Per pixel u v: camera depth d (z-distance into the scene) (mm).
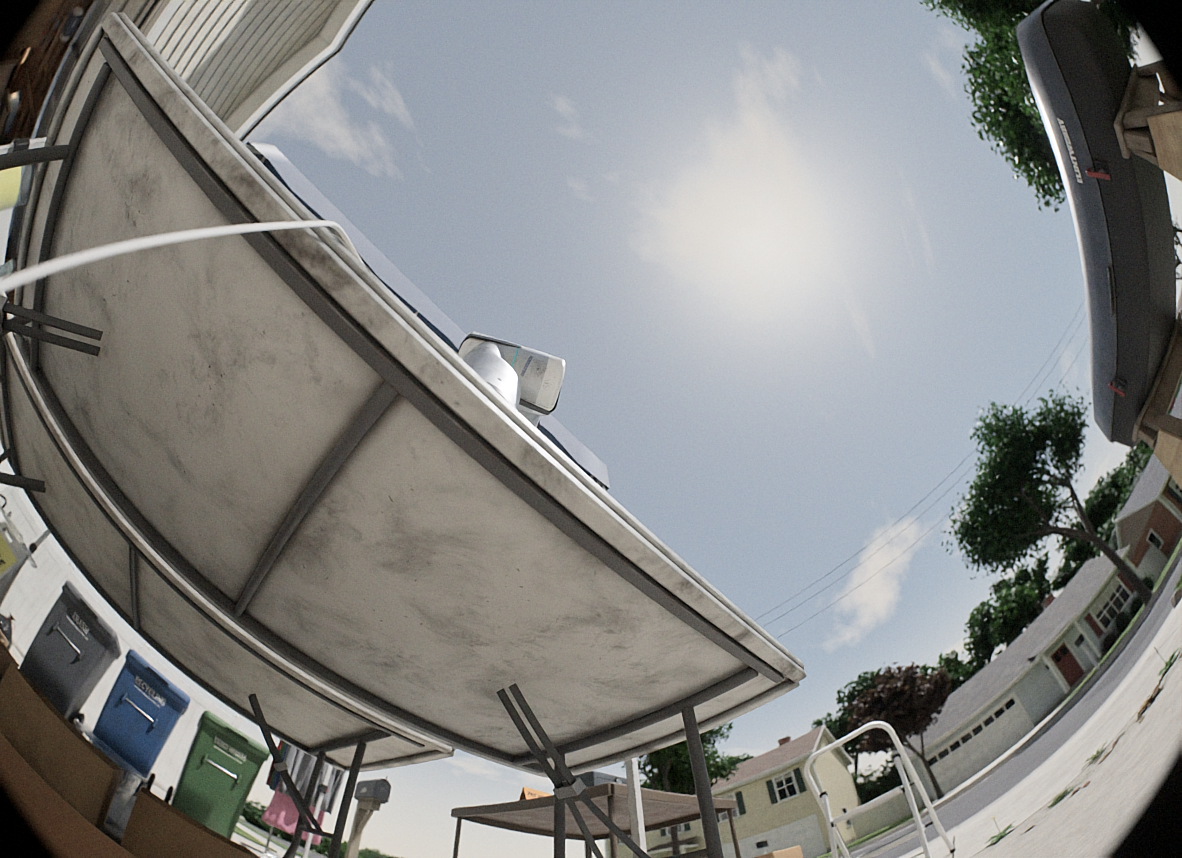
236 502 454
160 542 487
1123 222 299
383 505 452
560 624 549
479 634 560
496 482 440
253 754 1694
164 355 355
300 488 442
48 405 347
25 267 231
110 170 229
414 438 415
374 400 374
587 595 521
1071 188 445
